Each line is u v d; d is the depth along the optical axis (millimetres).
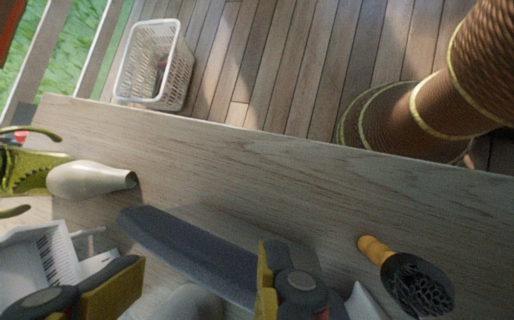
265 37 1223
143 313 213
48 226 185
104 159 268
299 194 191
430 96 498
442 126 508
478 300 143
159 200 233
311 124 1050
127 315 218
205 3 1412
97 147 276
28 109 905
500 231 147
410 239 161
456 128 485
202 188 220
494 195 151
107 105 285
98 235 249
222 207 210
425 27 979
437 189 161
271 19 1235
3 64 948
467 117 436
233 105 1202
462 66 336
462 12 945
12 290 159
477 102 344
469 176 157
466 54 323
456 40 350
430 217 160
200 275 91
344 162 184
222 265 92
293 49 1156
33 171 224
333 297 96
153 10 1549
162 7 1526
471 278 146
